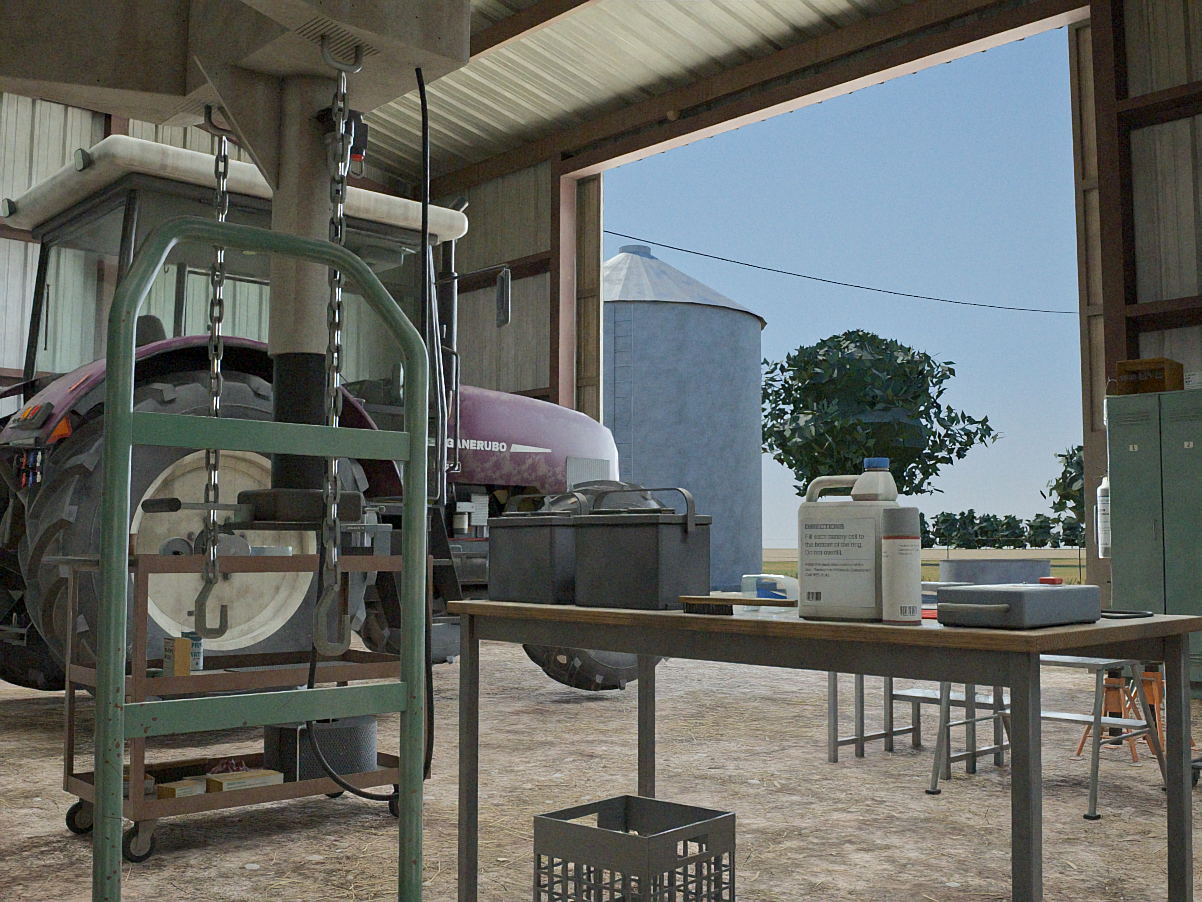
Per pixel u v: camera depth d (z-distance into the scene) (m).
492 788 4.475
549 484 7.741
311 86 1.983
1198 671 7.021
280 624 5.647
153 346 5.251
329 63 1.830
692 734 5.794
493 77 11.519
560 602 2.763
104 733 1.043
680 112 11.082
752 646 2.268
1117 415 7.470
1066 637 1.890
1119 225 7.984
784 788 4.487
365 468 6.283
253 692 5.473
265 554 3.823
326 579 1.787
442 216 6.780
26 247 11.272
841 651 2.122
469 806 2.857
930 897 3.065
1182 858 2.231
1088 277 8.452
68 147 11.573
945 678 1.969
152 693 3.368
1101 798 4.261
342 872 3.294
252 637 5.558
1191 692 7.081
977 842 3.640
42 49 1.998
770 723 6.158
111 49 2.038
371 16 1.819
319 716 1.191
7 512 6.568
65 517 4.946
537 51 10.939
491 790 4.438
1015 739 1.860
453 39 1.923
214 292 2.106
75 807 3.658
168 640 3.578
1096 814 3.937
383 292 1.295
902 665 2.030
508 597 2.886
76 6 2.022
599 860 2.627
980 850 3.542
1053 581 2.116
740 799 4.291
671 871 2.614
